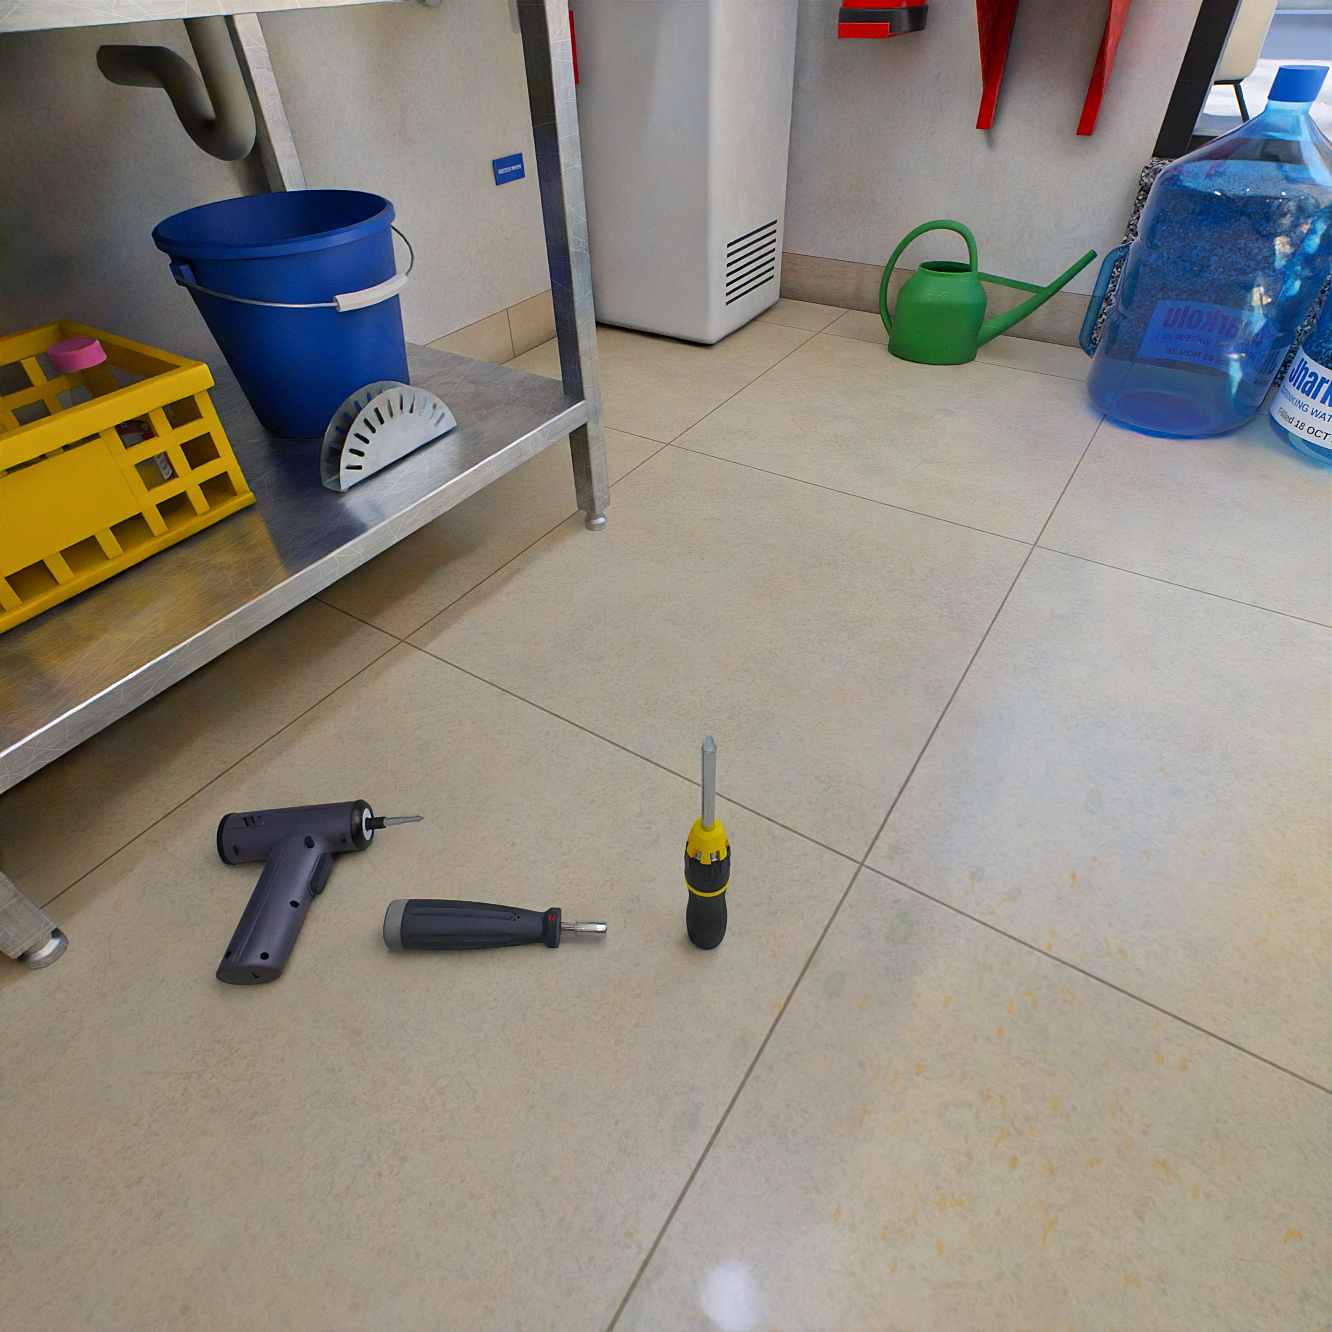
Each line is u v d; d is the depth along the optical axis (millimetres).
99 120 931
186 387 720
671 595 1018
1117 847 717
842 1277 492
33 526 666
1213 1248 497
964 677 888
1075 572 1028
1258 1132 544
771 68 1443
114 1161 552
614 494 1214
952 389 1460
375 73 1187
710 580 1040
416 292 1383
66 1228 523
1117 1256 495
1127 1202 516
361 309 863
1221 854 708
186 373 716
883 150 1578
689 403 1450
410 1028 615
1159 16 1256
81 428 661
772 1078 579
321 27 1100
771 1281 491
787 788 779
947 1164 535
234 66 761
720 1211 519
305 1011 627
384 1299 490
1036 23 1342
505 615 998
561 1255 504
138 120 963
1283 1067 574
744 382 1512
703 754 505
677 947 658
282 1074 592
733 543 1103
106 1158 554
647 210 1523
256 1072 594
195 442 800
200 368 724
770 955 650
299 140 1129
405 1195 532
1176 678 877
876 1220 513
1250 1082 567
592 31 1386
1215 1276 486
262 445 931
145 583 727
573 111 814
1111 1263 493
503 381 1050
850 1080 577
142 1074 595
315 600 1034
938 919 670
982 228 1560
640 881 706
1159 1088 566
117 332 1023
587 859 725
